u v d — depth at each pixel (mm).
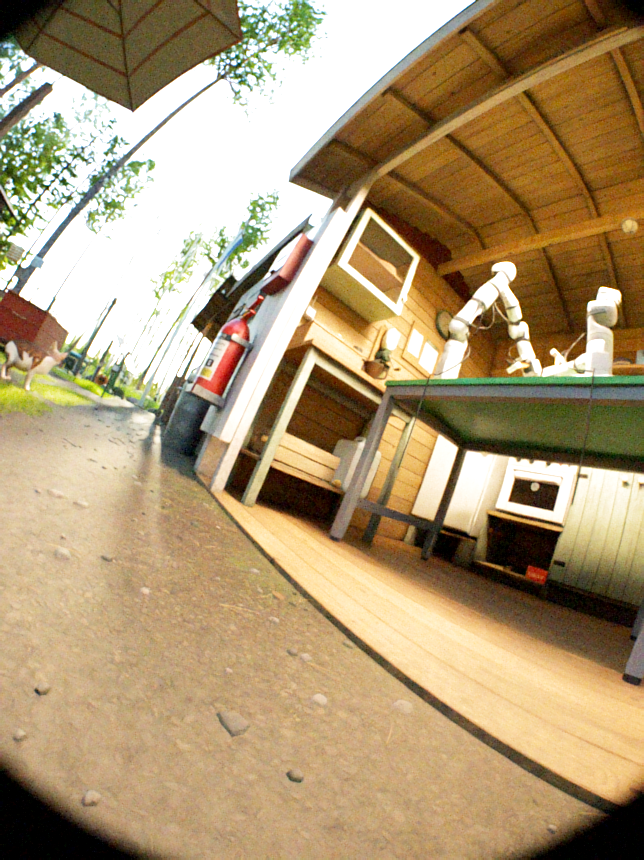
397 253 2008
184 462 1804
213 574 503
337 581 765
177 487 1060
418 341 2498
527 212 2123
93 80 1384
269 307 1703
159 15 999
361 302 2022
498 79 1077
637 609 1016
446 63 1057
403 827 117
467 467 2232
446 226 2641
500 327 3196
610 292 1115
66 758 88
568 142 1344
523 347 1505
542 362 2692
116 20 1027
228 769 141
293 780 148
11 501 329
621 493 1334
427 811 134
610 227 1445
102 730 124
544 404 1062
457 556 1994
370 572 999
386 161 1749
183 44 1156
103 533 428
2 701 94
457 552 2010
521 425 1330
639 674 398
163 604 333
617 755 184
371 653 436
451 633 604
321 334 1684
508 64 971
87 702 139
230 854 74
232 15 961
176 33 1097
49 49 1075
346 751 196
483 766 192
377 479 2307
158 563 438
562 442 1297
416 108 1384
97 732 120
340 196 2082
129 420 2617
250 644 334
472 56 981
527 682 402
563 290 2419
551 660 524
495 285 1394
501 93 1031
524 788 156
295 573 704
